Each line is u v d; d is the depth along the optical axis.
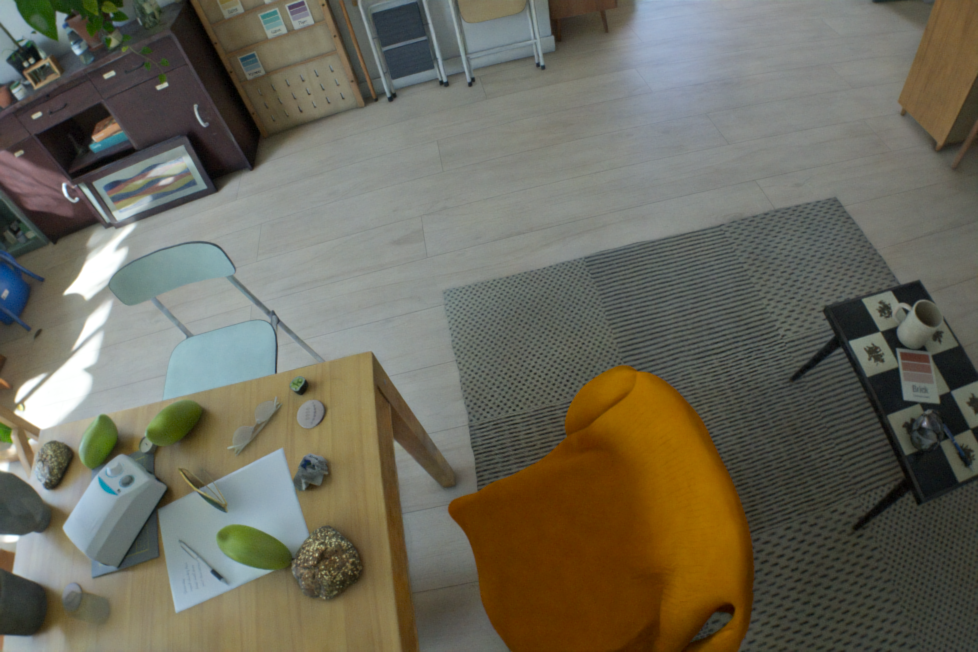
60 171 2.430
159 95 2.272
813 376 1.595
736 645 0.732
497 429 1.698
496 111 2.650
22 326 2.362
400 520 0.945
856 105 2.301
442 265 2.128
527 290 1.984
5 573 0.760
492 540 1.068
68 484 0.972
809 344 1.660
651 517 0.939
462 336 1.918
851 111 2.281
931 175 1.978
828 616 1.194
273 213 2.502
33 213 2.581
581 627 0.933
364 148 2.661
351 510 0.865
